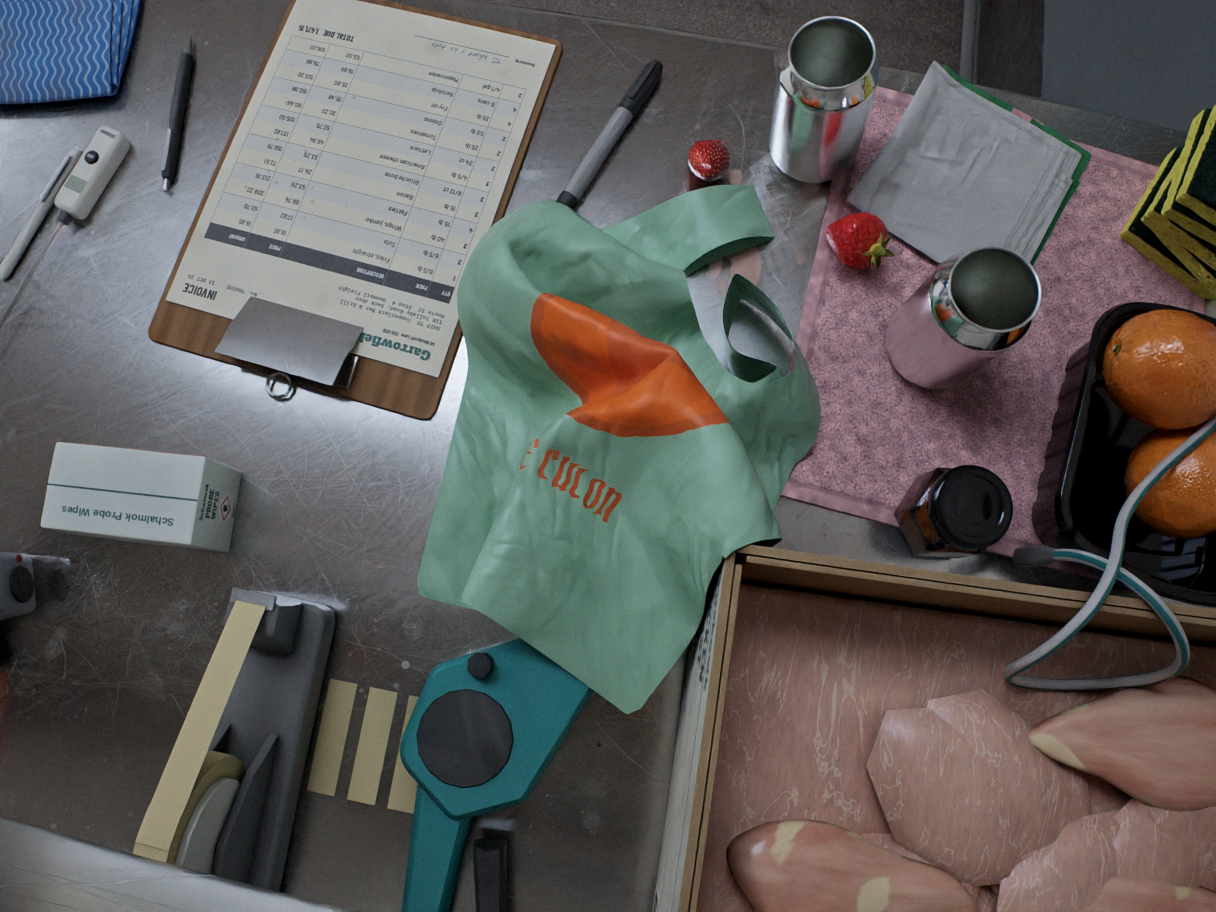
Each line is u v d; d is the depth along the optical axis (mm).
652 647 529
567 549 515
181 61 649
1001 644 534
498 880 516
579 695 526
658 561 522
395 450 598
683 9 1694
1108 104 1065
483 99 643
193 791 443
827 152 580
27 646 575
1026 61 1369
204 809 450
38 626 577
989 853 486
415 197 629
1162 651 533
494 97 643
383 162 634
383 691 568
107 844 550
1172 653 533
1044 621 543
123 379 610
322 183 632
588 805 554
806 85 527
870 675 533
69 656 574
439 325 610
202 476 537
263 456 598
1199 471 504
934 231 611
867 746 523
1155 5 967
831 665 534
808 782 520
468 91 645
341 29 657
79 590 582
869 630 537
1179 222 559
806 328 608
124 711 567
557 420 514
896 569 451
